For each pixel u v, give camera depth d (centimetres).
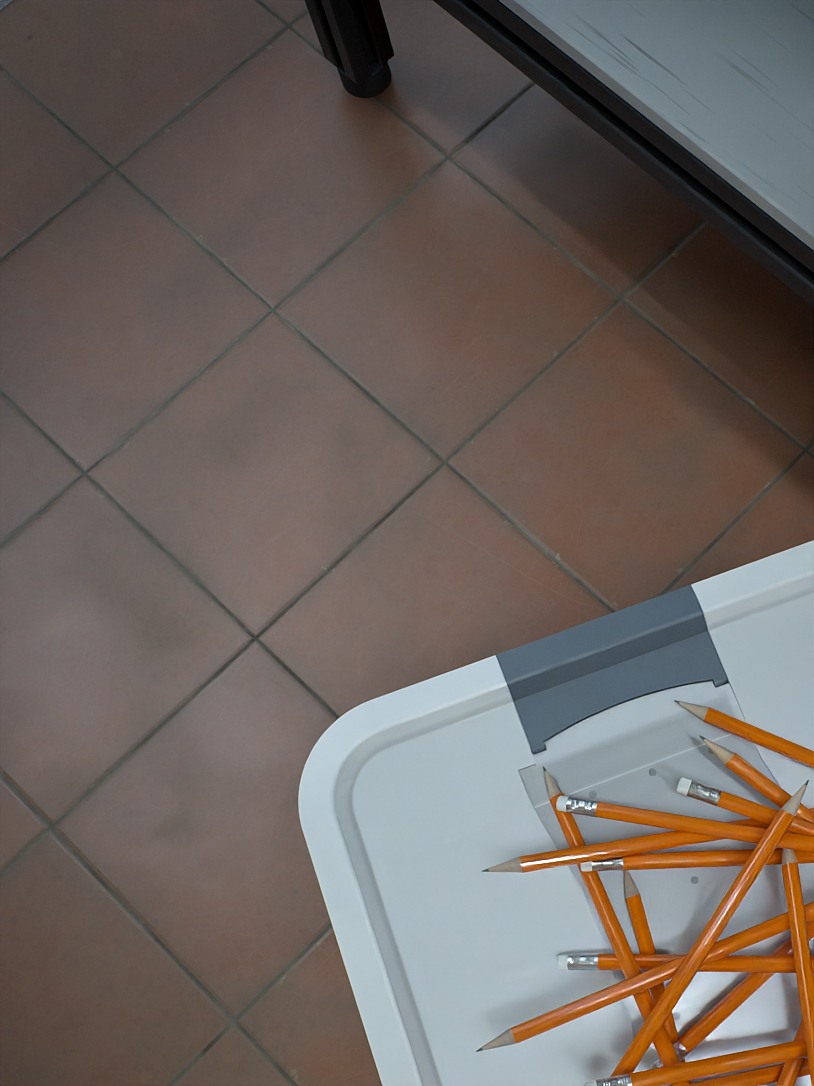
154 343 84.7
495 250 86.2
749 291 85.0
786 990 47.9
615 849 46.3
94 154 88.8
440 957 47.8
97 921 74.4
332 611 79.4
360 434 82.6
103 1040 72.6
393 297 85.3
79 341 84.8
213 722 77.6
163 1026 72.7
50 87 90.4
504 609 79.2
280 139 88.9
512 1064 46.8
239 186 87.9
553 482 81.5
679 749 50.0
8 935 74.3
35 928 74.4
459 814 49.3
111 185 88.1
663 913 48.6
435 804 49.4
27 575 80.4
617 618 50.7
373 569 80.1
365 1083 71.7
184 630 79.2
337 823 48.4
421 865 48.8
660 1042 44.4
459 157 88.2
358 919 47.4
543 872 48.7
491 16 67.5
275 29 91.4
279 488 81.7
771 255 63.4
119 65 90.8
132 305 85.5
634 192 87.2
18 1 92.5
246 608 79.5
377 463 82.0
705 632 51.1
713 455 81.8
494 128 88.8
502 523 80.8
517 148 88.3
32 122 89.6
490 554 80.2
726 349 83.8
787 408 82.6
